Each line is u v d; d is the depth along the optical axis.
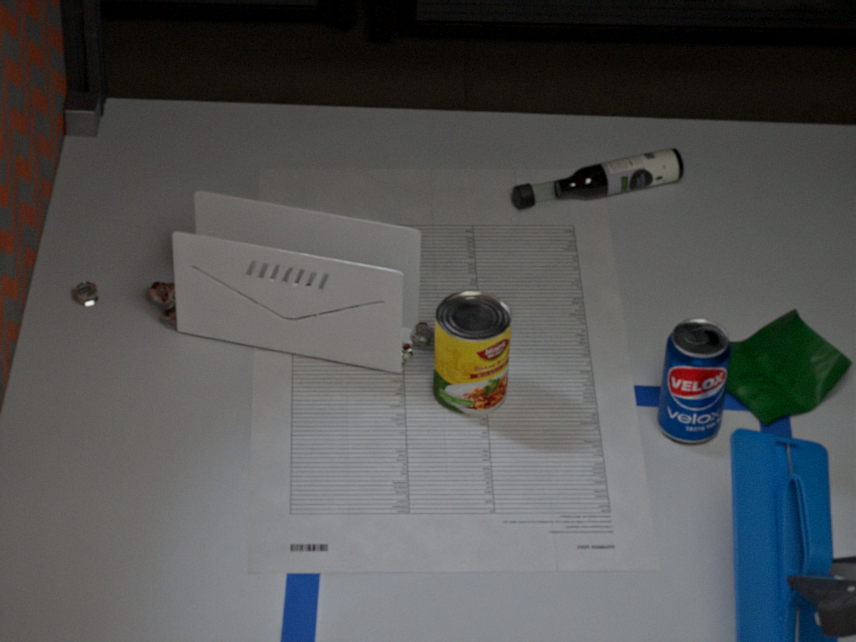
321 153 2.766
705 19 4.232
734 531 2.174
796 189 2.739
